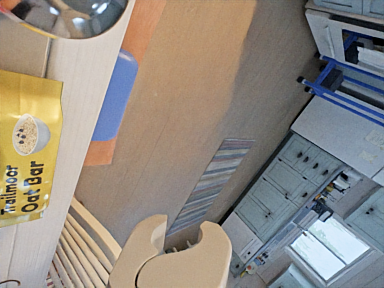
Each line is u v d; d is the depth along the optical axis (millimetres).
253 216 3443
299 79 2102
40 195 138
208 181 2316
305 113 2798
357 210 2736
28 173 123
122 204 1521
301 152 2960
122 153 1196
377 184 2842
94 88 136
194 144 1641
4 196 123
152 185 1622
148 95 1057
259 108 1992
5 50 98
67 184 171
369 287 2874
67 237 568
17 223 153
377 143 2297
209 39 1083
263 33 1332
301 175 2955
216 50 1163
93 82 133
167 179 1714
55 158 131
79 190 1161
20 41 99
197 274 114
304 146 2944
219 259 130
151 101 1094
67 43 112
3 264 181
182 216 2477
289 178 3071
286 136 3167
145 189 1594
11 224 150
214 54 1172
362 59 1398
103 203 1372
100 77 134
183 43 997
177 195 2035
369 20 1155
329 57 1930
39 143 116
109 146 547
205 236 157
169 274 110
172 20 891
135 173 1390
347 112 2487
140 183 1500
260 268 3940
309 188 2889
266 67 1611
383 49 1191
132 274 107
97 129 417
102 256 465
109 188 1316
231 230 3703
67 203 185
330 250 3251
